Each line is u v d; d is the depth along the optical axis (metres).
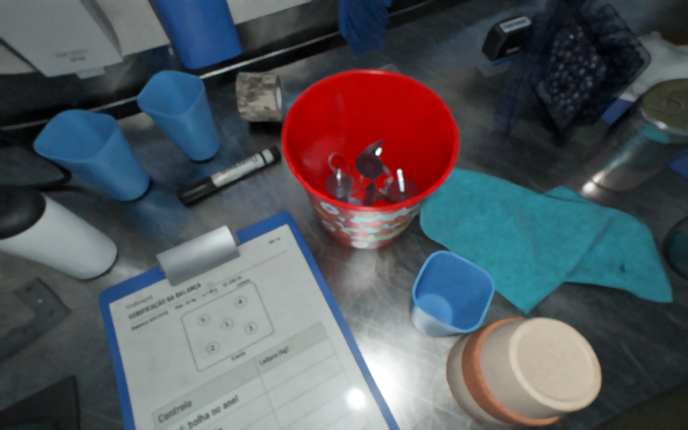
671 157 0.434
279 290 0.426
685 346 0.412
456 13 0.655
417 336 0.410
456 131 0.359
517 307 0.424
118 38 0.438
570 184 0.501
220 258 0.434
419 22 0.643
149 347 0.397
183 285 0.427
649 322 0.422
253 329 0.406
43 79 0.494
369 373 0.390
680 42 0.614
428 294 0.427
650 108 0.418
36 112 0.522
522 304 0.414
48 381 0.389
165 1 0.349
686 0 0.651
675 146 0.417
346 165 0.480
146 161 0.508
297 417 0.369
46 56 0.375
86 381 0.388
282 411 0.372
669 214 0.482
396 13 0.657
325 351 0.397
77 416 0.373
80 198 0.481
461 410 0.379
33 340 0.406
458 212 0.474
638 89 0.553
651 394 0.391
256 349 0.397
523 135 0.537
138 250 0.451
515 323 0.297
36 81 0.494
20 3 0.344
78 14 0.358
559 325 0.282
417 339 0.408
